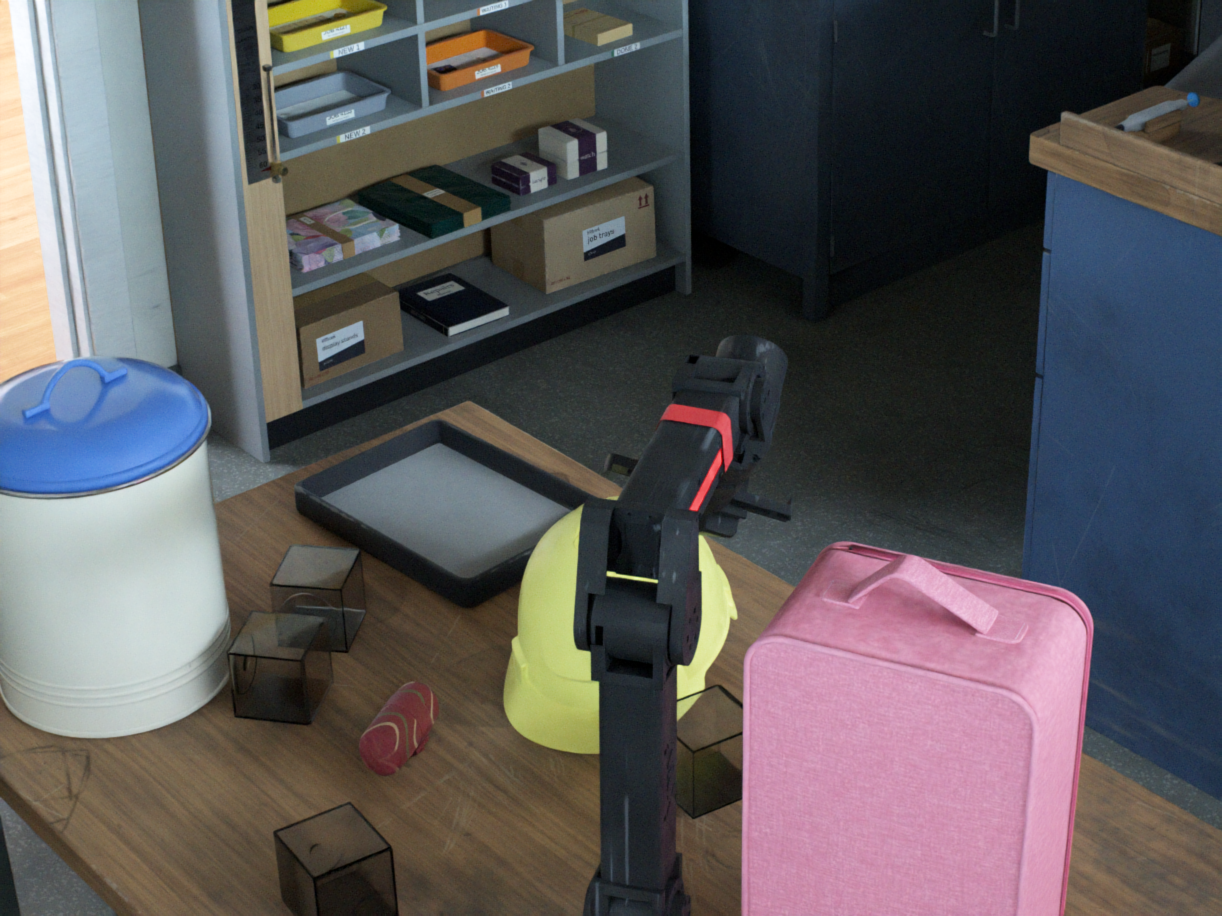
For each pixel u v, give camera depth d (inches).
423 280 197.39
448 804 86.32
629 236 197.65
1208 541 133.64
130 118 174.04
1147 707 141.86
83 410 87.51
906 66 193.26
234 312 174.40
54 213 174.77
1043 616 71.02
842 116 190.27
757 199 197.70
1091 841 83.29
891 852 71.99
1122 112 136.55
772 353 79.81
